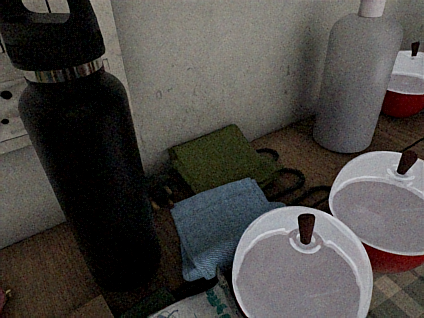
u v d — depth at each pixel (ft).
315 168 1.500
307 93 1.825
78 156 0.688
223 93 1.461
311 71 1.752
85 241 0.861
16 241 1.215
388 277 1.004
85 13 0.602
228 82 1.447
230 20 1.299
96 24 0.643
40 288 1.041
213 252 0.955
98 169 0.723
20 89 0.871
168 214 1.293
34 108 0.639
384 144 1.640
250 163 1.454
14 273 1.092
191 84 1.336
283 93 1.704
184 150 1.397
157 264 1.050
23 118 0.663
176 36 1.196
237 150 1.498
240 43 1.383
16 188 1.119
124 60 1.125
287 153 1.611
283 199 1.337
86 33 0.612
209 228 1.174
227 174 1.407
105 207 0.787
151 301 0.904
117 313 0.960
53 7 0.824
